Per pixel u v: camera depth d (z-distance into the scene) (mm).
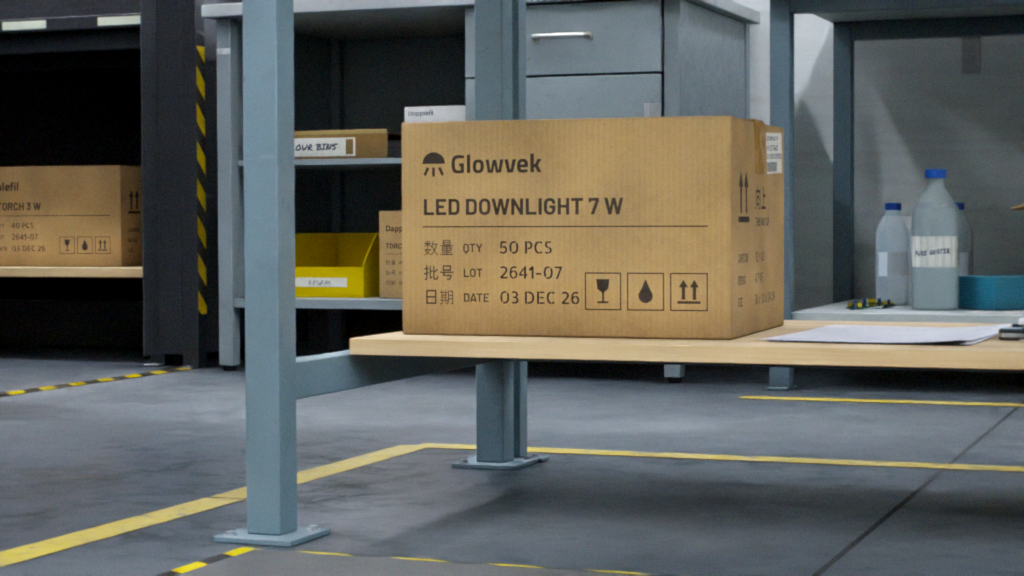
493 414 2603
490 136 2166
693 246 2095
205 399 3606
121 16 4417
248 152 2001
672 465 2615
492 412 2604
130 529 2081
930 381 3940
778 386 3762
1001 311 3744
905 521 2121
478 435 2612
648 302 2113
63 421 3216
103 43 4481
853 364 1951
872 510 2203
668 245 2104
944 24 4222
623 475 2515
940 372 4169
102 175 4598
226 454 2756
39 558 1907
